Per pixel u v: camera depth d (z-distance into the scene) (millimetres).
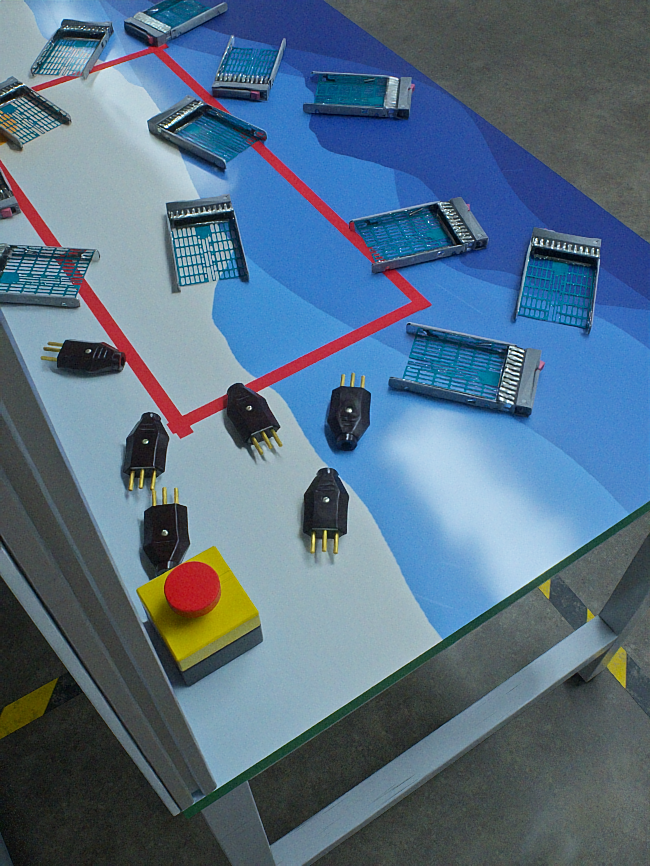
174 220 935
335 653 651
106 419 787
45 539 292
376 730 1402
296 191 982
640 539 1610
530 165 1008
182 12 1233
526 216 952
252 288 888
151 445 747
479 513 723
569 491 735
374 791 1136
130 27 1188
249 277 886
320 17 1220
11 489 255
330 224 947
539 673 1230
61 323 861
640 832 1302
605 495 733
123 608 342
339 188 984
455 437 771
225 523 720
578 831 1304
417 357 828
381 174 999
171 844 1300
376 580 687
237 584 627
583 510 724
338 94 1098
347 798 1131
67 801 1339
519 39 2687
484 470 749
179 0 1247
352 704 638
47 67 1150
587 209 959
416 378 811
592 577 1564
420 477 746
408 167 1007
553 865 1276
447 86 2528
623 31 2716
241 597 621
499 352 830
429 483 742
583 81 2541
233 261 913
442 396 792
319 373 818
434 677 1455
